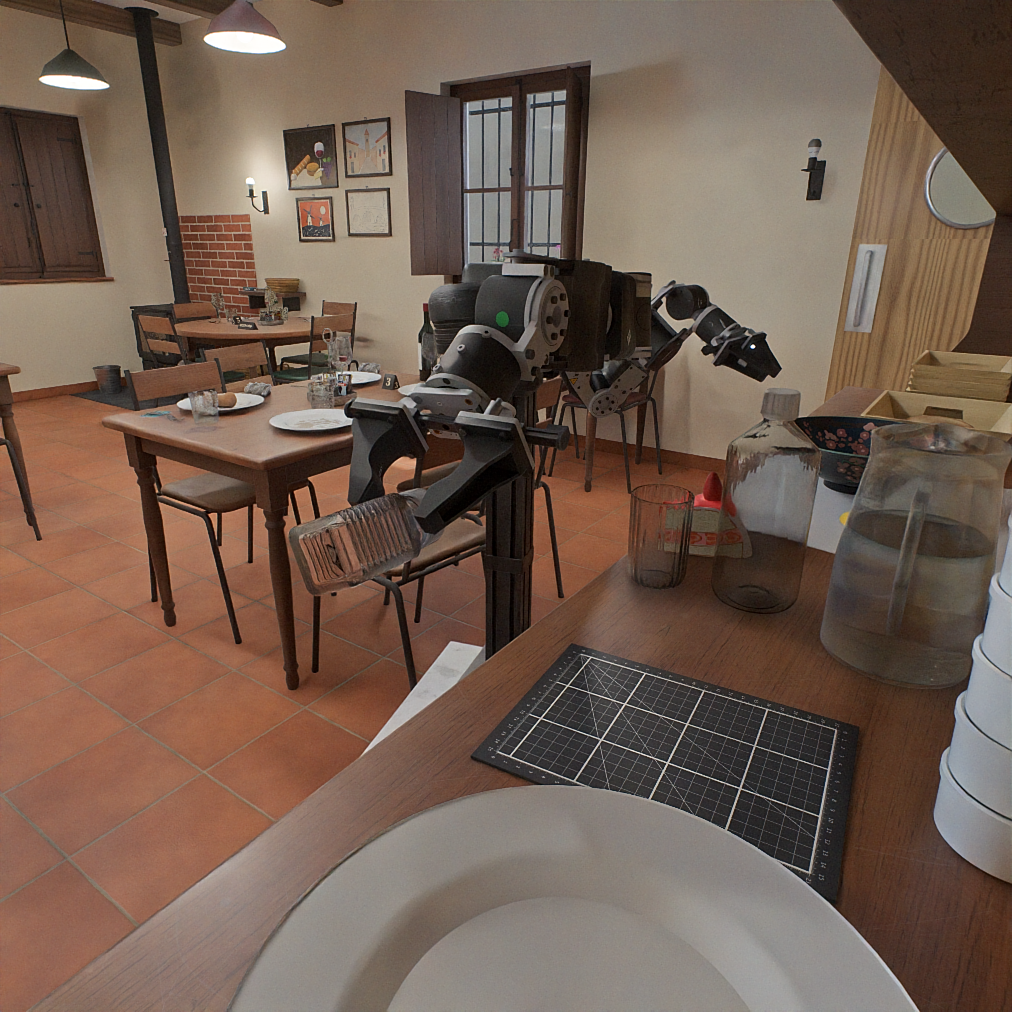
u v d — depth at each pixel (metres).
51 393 6.117
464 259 4.958
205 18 5.601
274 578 1.986
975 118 0.420
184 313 5.112
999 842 0.404
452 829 0.360
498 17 4.215
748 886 0.330
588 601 0.730
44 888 1.471
